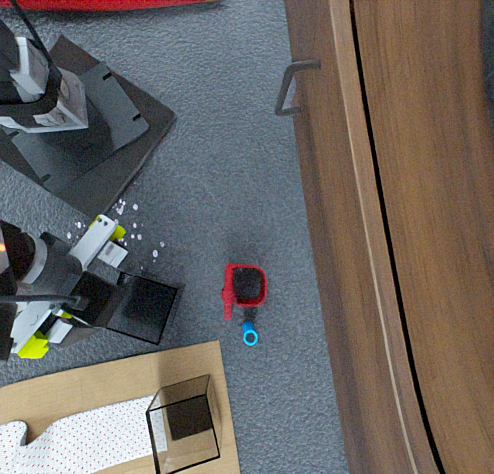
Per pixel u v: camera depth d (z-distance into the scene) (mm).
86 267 372
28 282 311
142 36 554
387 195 288
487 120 178
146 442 487
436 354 249
